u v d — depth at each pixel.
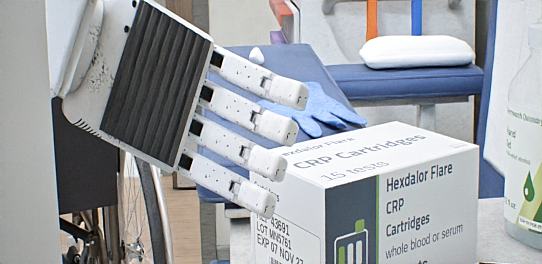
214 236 2.708
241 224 0.795
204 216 2.694
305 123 0.857
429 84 1.418
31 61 0.322
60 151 2.055
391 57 1.425
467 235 0.664
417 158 0.631
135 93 0.510
